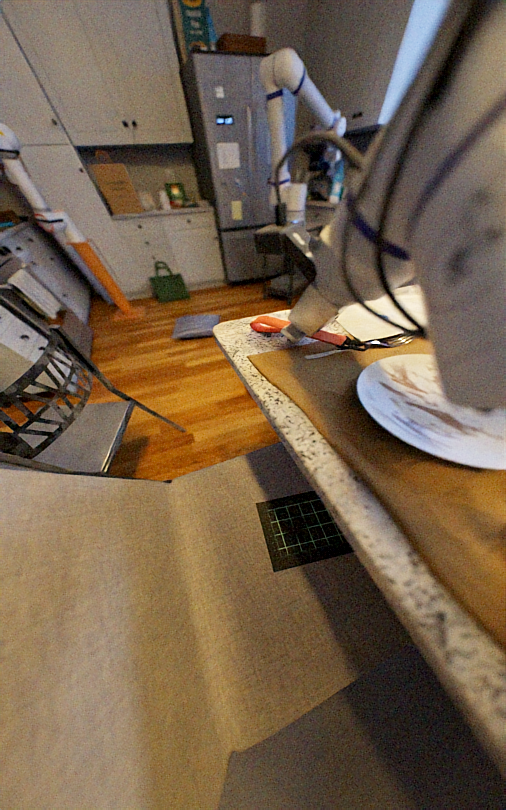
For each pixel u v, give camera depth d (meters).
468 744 0.236
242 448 1.142
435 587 0.133
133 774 0.152
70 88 1.474
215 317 2.038
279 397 0.253
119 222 1.990
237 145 1.715
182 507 0.390
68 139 1.525
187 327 1.860
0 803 0.107
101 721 0.154
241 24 1.598
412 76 0.082
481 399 0.081
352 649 0.266
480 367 0.078
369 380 0.246
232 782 0.280
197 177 2.165
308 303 0.234
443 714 0.269
